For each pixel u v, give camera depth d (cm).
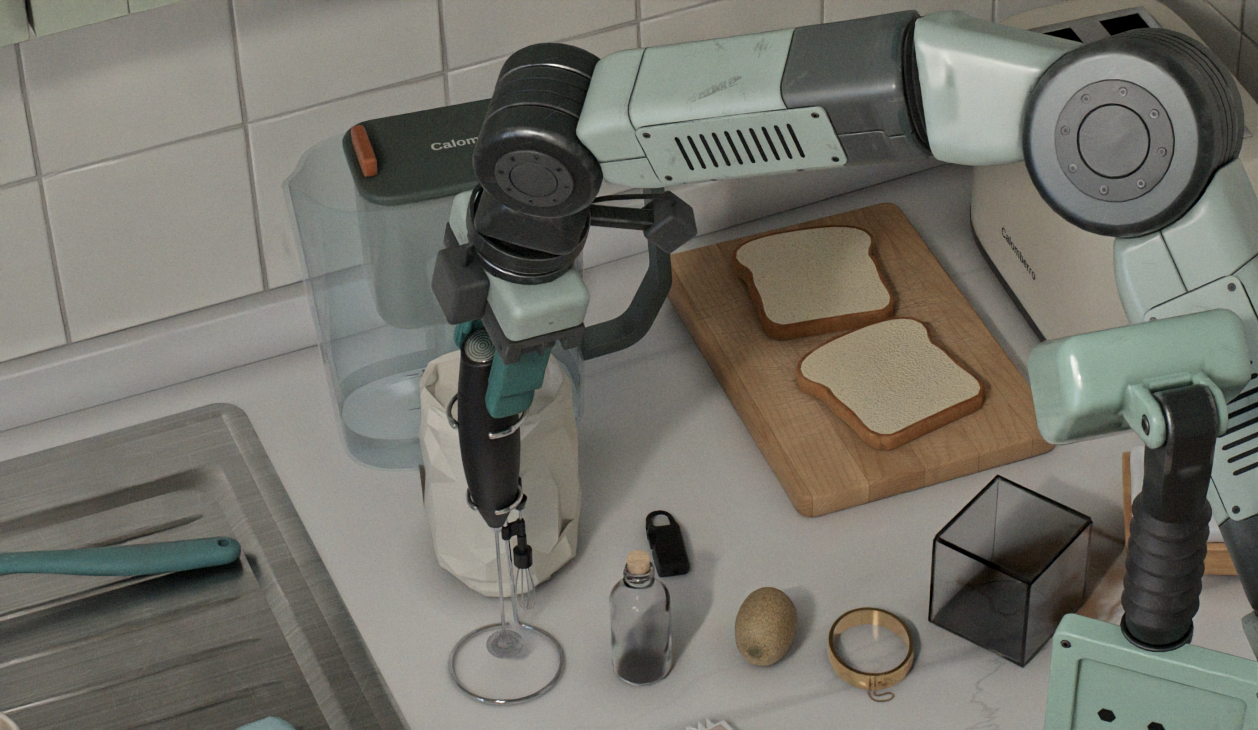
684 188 226.7
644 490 205.1
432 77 214.6
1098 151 143.2
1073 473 203.4
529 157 157.6
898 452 203.7
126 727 188.3
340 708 188.3
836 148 152.3
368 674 190.6
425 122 201.8
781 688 187.8
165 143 208.9
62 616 197.7
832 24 153.7
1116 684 133.6
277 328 218.6
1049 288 211.3
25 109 203.1
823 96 150.4
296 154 213.4
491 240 165.3
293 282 219.2
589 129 156.2
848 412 205.9
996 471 204.2
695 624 193.4
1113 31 218.5
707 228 229.4
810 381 208.9
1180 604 129.8
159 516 206.0
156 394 217.0
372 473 208.2
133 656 194.2
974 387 207.1
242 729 183.4
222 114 209.3
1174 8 230.8
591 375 216.1
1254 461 141.7
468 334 177.2
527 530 192.6
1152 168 142.1
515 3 213.9
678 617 194.0
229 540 201.4
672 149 155.4
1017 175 213.8
